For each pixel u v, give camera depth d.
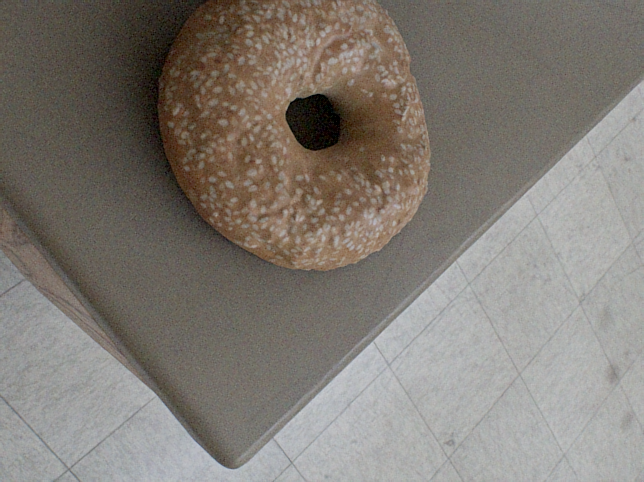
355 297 0.197
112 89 0.158
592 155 1.686
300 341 0.187
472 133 0.223
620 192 1.753
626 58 0.271
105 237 0.157
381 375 1.319
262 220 0.153
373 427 1.309
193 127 0.146
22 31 0.147
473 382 1.459
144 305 0.162
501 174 0.231
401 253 0.207
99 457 1.020
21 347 0.959
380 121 0.177
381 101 0.177
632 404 1.788
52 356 0.982
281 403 0.183
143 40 0.162
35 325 0.969
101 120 0.156
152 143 0.163
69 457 0.996
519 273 1.539
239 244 0.164
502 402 1.510
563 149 0.250
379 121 0.177
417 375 1.371
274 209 0.154
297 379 0.186
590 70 0.258
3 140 0.145
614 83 0.267
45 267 0.211
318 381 0.190
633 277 1.787
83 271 0.155
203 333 0.171
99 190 0.156
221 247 0.173
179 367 0.167
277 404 0.183
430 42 0.213
